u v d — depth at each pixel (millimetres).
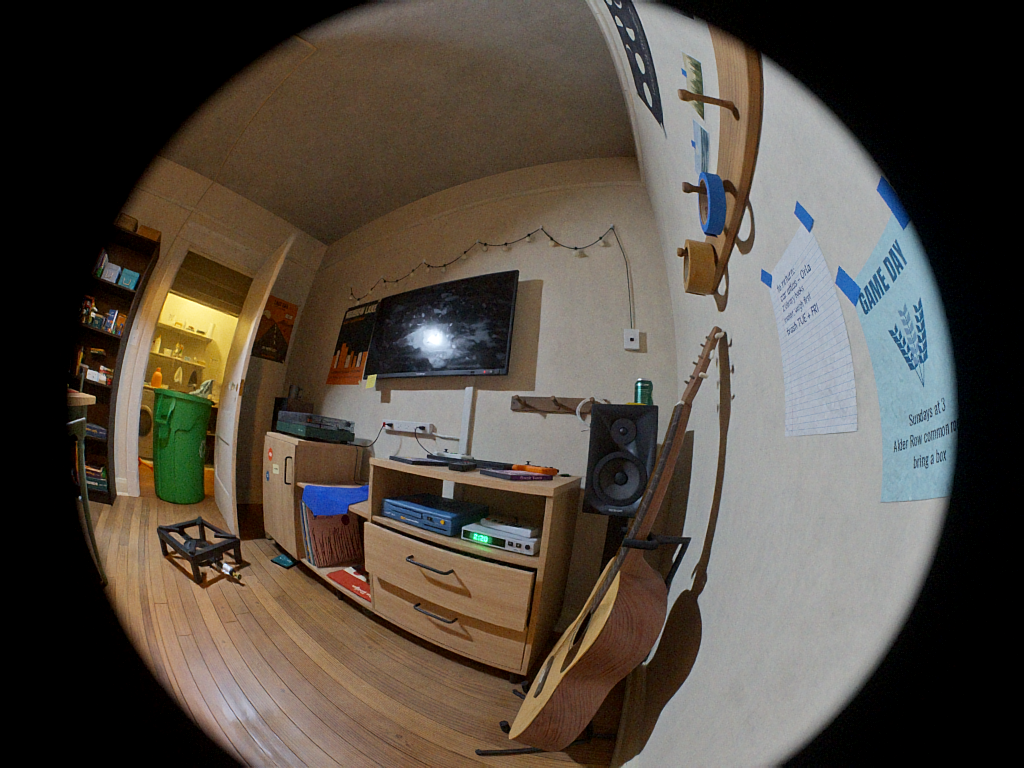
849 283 84
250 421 1844
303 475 1149
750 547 271
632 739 299
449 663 743
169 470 960
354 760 189
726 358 454
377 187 1637
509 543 741
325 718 300
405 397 1521
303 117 676
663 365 1075
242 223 1301
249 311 1419
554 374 1240
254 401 1877
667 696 318
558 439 1196
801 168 75
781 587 163
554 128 1116
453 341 1346
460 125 1113
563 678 355
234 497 1110
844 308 101
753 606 205
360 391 1675
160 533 476
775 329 243
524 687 546
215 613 439
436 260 1611
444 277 1557
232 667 267
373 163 1360
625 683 626
